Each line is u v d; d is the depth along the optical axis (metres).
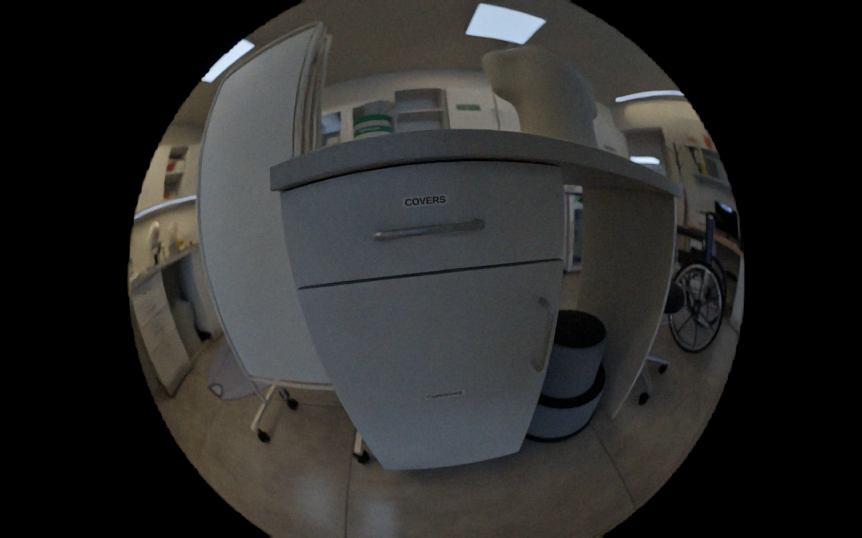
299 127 0.424
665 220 0.376
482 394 0.410
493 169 0.283
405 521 0.361
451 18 0.820
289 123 0.418
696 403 0.279
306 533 0.183
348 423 0.795
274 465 0.470
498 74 0.448
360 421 0.415
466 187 0.289
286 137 0.432
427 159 0.265
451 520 0.365
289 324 0.604
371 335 0.345
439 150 0.248
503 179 0.289
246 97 0.331
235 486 0.212
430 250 0.312
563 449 0.556
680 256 0.777
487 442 0.483
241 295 0.557
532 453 0.586
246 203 0.472
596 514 0.186
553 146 0.252
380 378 0.375
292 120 0.416
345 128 1.681
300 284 0.309
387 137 0.237
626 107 1.645
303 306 0.320
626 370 0.575
